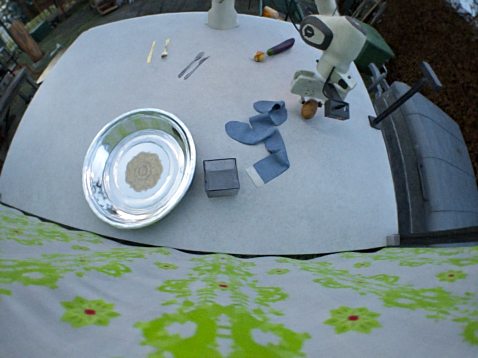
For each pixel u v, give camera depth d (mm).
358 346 59
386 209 509
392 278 177
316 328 90
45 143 445
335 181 514
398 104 461
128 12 2062
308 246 451
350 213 490
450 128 683
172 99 539
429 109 671
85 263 148
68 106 499
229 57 625
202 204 456
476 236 176
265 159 504
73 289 85
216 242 433
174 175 464
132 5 2175
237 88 576
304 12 2466
